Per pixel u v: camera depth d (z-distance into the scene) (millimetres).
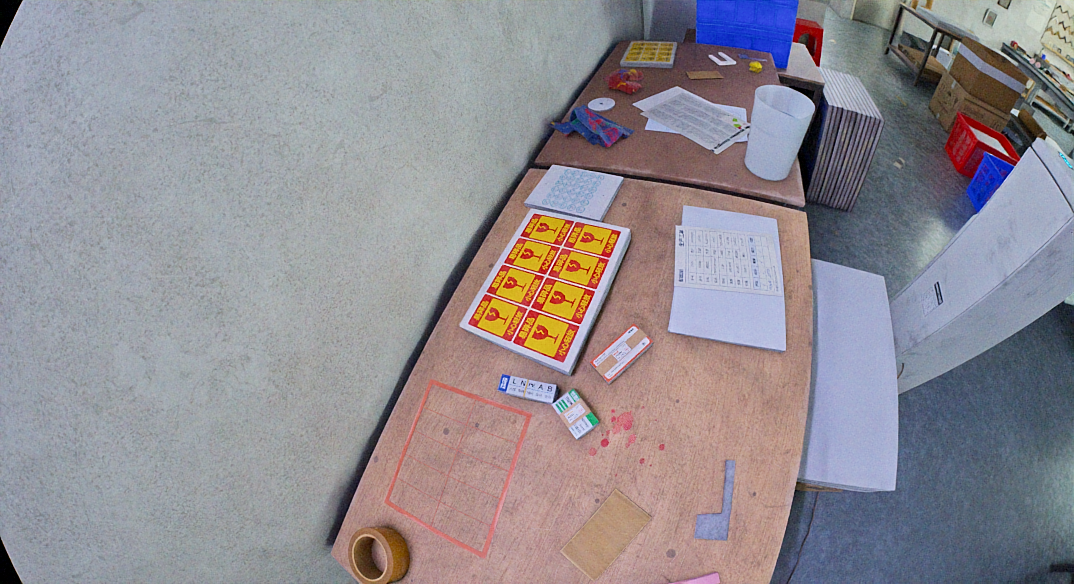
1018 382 631
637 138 834
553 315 571
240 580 263
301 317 389
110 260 140
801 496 856
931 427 776
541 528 419
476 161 684
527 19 684
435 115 536
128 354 164
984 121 1179
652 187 724
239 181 267
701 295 550
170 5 113
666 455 440
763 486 379
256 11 203
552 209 733
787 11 915
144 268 178
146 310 184
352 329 483
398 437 538
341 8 298
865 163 1128
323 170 372
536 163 871
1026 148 1181
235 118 237
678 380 495
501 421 521
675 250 609
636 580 353
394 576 373
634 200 713
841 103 1017
